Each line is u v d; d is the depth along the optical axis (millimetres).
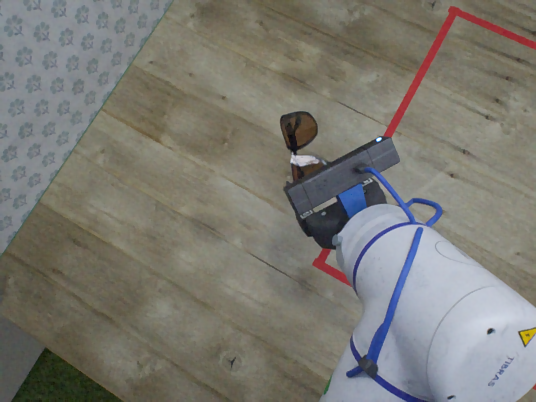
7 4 688
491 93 959
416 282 349
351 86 989
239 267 922
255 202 949
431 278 343
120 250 950
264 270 916
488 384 315
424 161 939
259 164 967
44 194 992
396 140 954
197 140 991
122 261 945
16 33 727
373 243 411
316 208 936
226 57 1029
